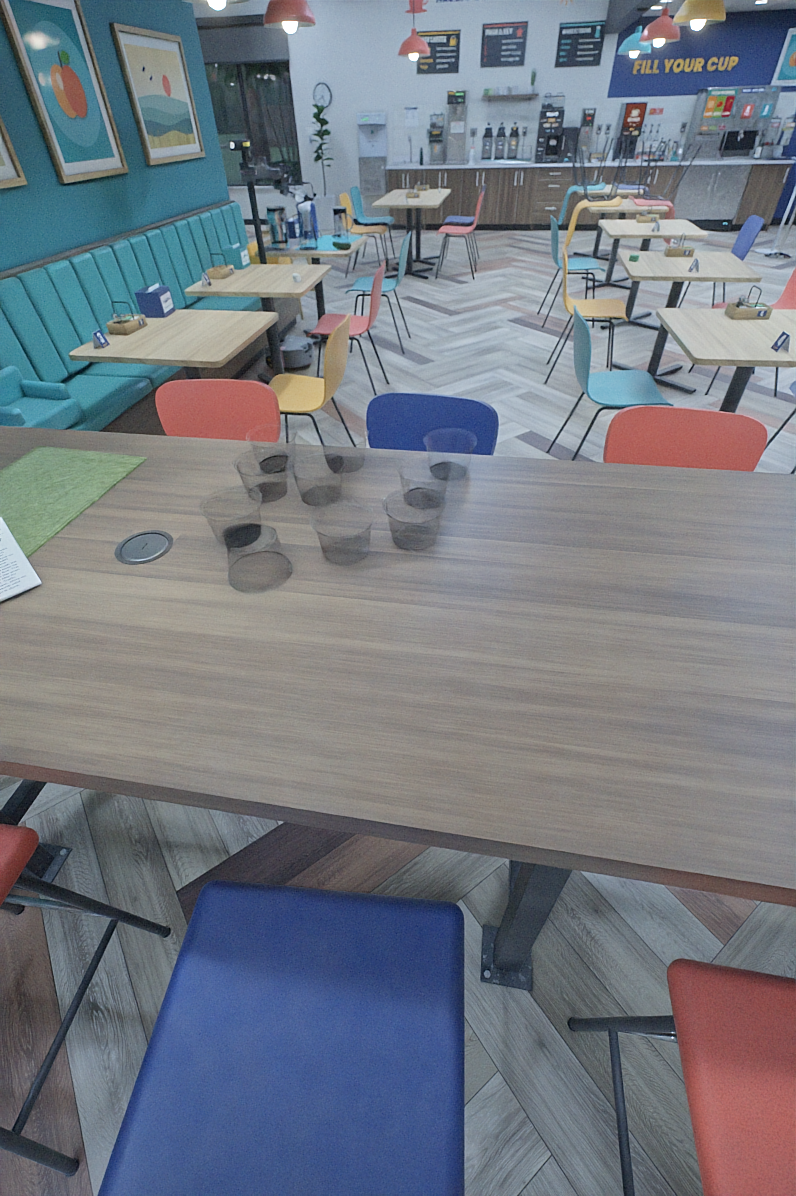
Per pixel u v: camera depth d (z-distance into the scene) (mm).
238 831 1527
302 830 1525
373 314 3369
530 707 723
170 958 1300
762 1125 611
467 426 1589
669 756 664
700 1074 644
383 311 5447
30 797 1383
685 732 689
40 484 1189
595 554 966
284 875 1436
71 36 2887
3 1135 893
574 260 4879
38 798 1615
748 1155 594
